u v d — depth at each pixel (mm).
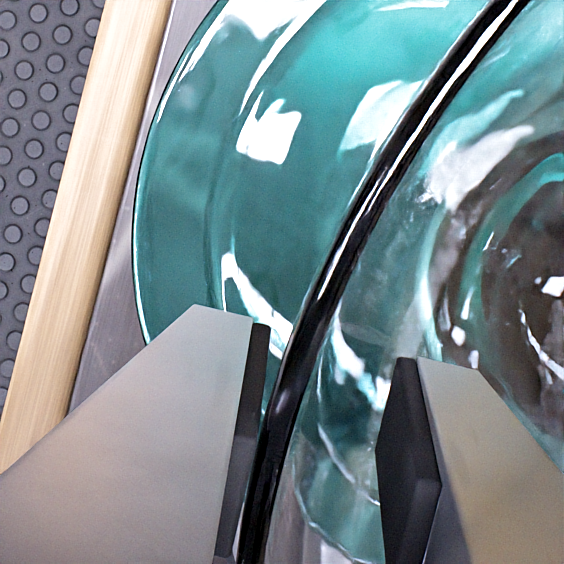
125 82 480
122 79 480
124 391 114
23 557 82
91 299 485
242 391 124
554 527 105
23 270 1434
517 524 104
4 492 90
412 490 114
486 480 112
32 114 1429
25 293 1434
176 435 107
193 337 133
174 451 103
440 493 113
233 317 143
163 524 90
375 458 143
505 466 116
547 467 118
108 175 482
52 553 83
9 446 489
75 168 484
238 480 114
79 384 484
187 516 92
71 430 103
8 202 1435
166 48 477
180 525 91
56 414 487
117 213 483
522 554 98
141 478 97
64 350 485
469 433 123
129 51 479
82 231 483
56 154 1427
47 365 486
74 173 484
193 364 125
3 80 1433
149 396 114
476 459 116
